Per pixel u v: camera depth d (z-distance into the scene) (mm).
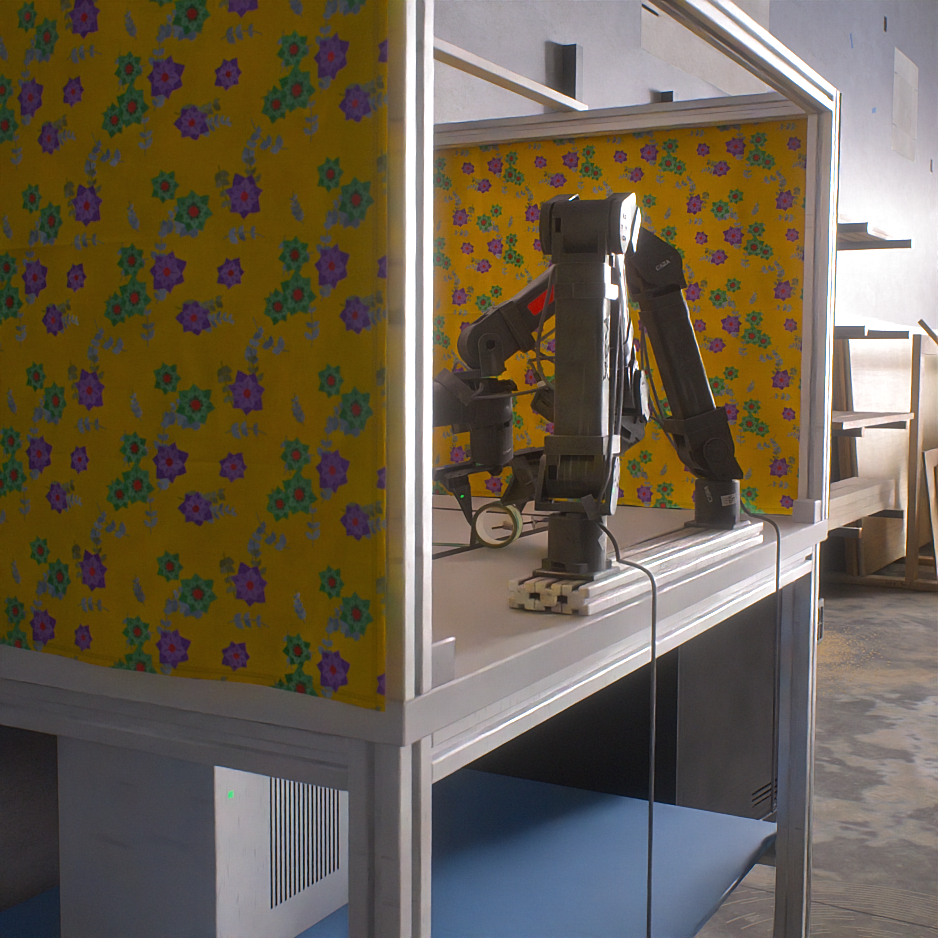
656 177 2197
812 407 2056
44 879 2132
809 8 5511
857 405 5872
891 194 6899
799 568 1975
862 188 6384
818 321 2034
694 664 2417
